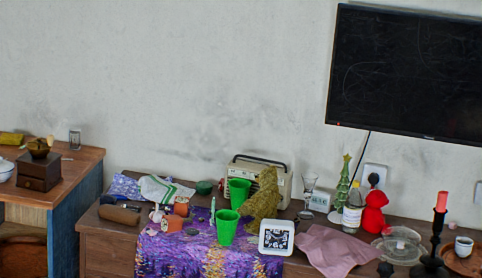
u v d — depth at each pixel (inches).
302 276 124.79
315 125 136.40
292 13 131.10
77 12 139.01
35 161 129.89
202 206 136.80
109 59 140.52
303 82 134.43
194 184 143.25
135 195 137.99
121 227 129.49
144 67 139.58
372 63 127.54
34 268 141.71
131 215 129.80
